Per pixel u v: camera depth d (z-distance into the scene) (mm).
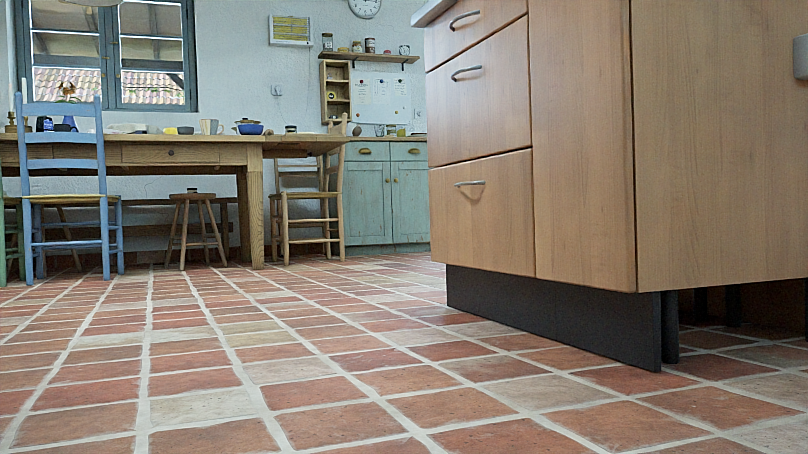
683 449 746
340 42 4982
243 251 4215
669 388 999
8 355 1431
